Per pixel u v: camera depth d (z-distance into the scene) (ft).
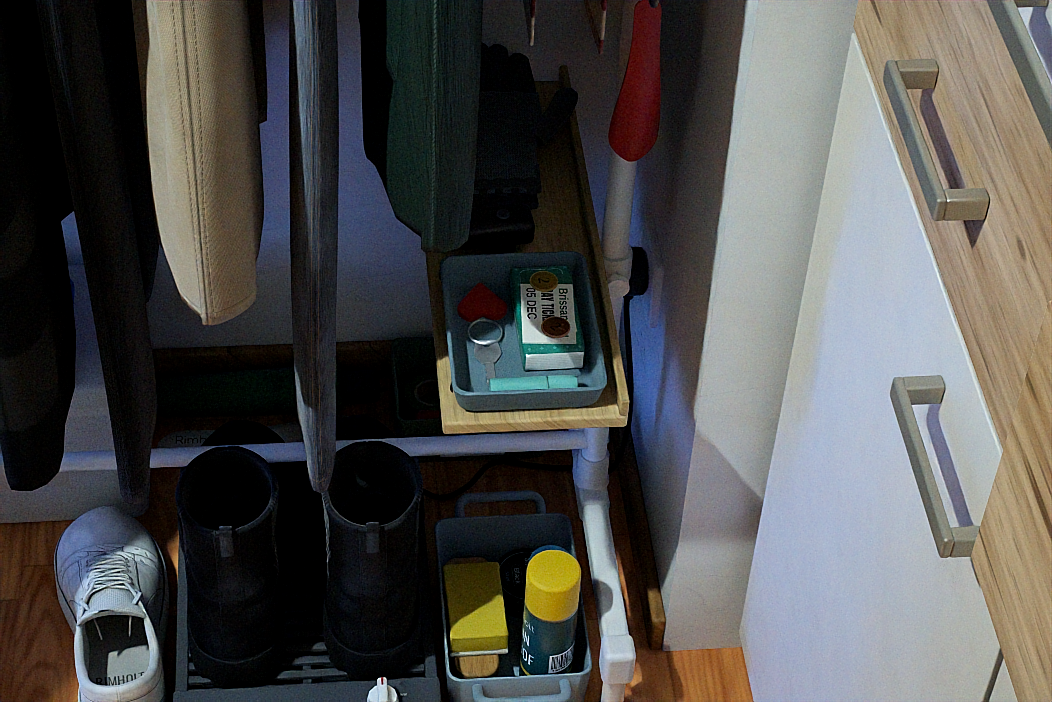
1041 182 3.788
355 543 6.122
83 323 6.943
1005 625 3.681
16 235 4.829
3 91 4.648
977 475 4.222
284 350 7.587
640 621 6.980
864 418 5.076
